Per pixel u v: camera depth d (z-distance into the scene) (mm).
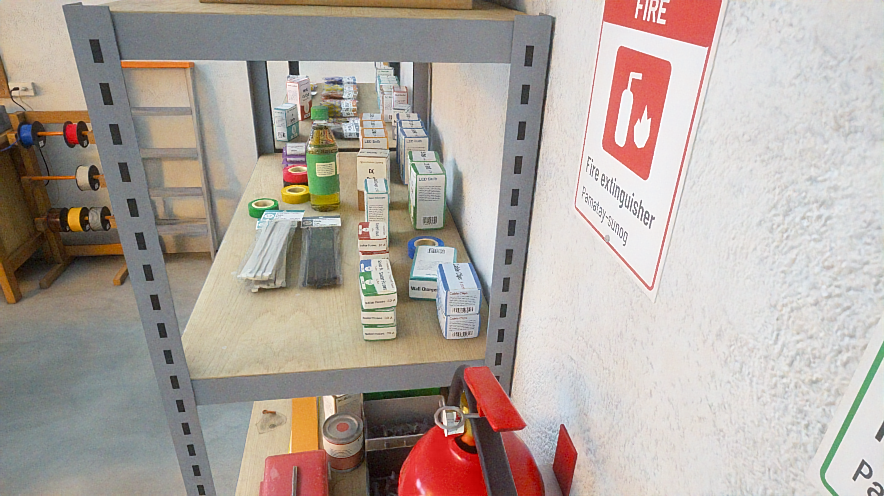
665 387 371
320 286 854
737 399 299
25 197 3308
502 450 454
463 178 1037
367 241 854
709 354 322
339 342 745
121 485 2079
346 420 1070
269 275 842
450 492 495
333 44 521
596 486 488
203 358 704
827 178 236
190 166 3458
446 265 781
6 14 2933
